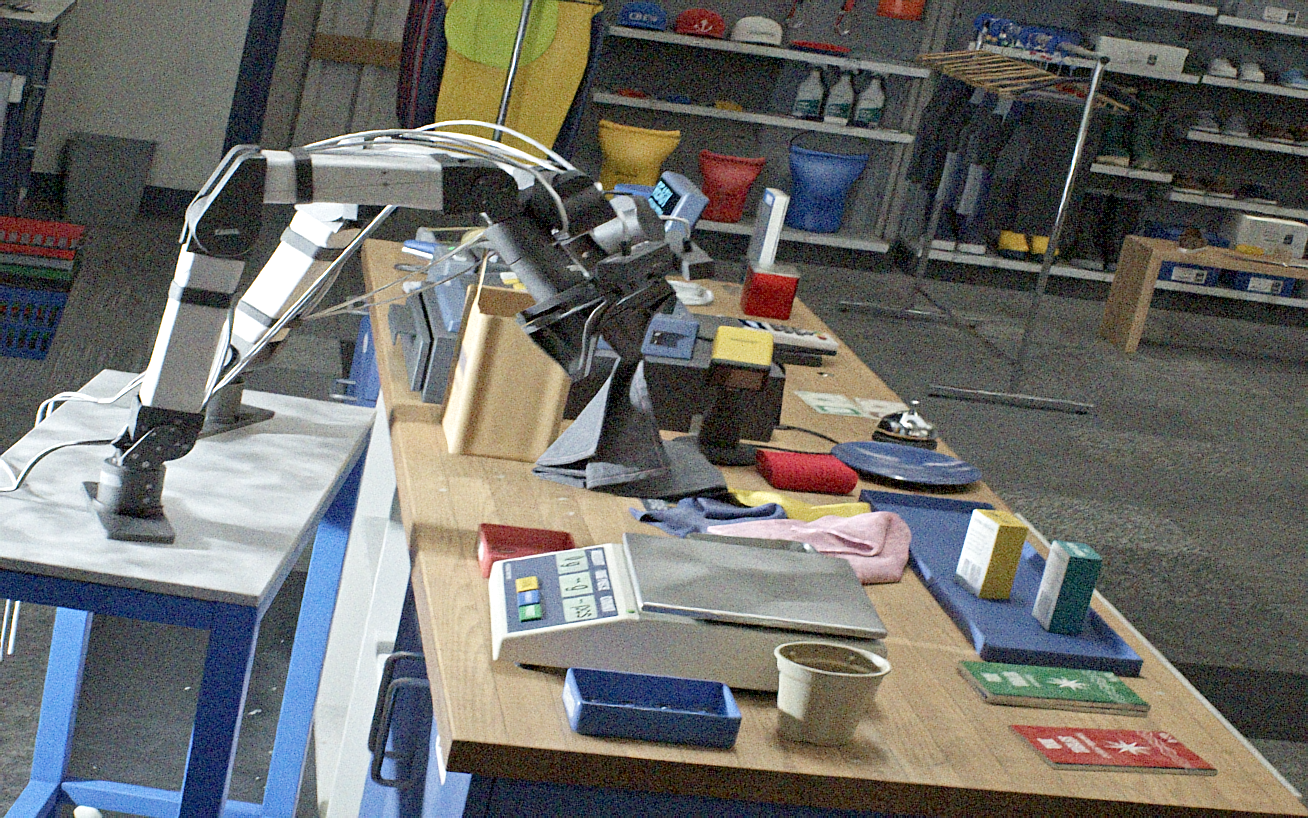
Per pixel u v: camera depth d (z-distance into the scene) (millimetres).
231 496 2989
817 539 2970
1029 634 2787
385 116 10822
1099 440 8076
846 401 3883
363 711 3763
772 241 4646
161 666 4762
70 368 7006
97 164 9174
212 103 9408
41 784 3628
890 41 10873
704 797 2274
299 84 10741
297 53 10705
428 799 2502
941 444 3689
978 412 8231
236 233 2733
